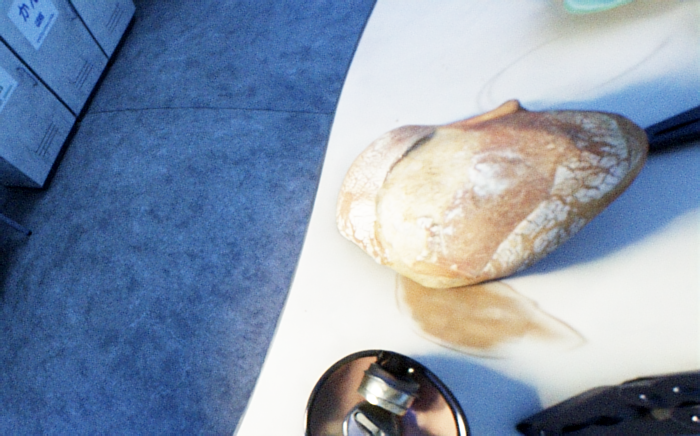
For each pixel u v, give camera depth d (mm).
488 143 240
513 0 336
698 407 224
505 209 235
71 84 1597
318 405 314
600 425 242
